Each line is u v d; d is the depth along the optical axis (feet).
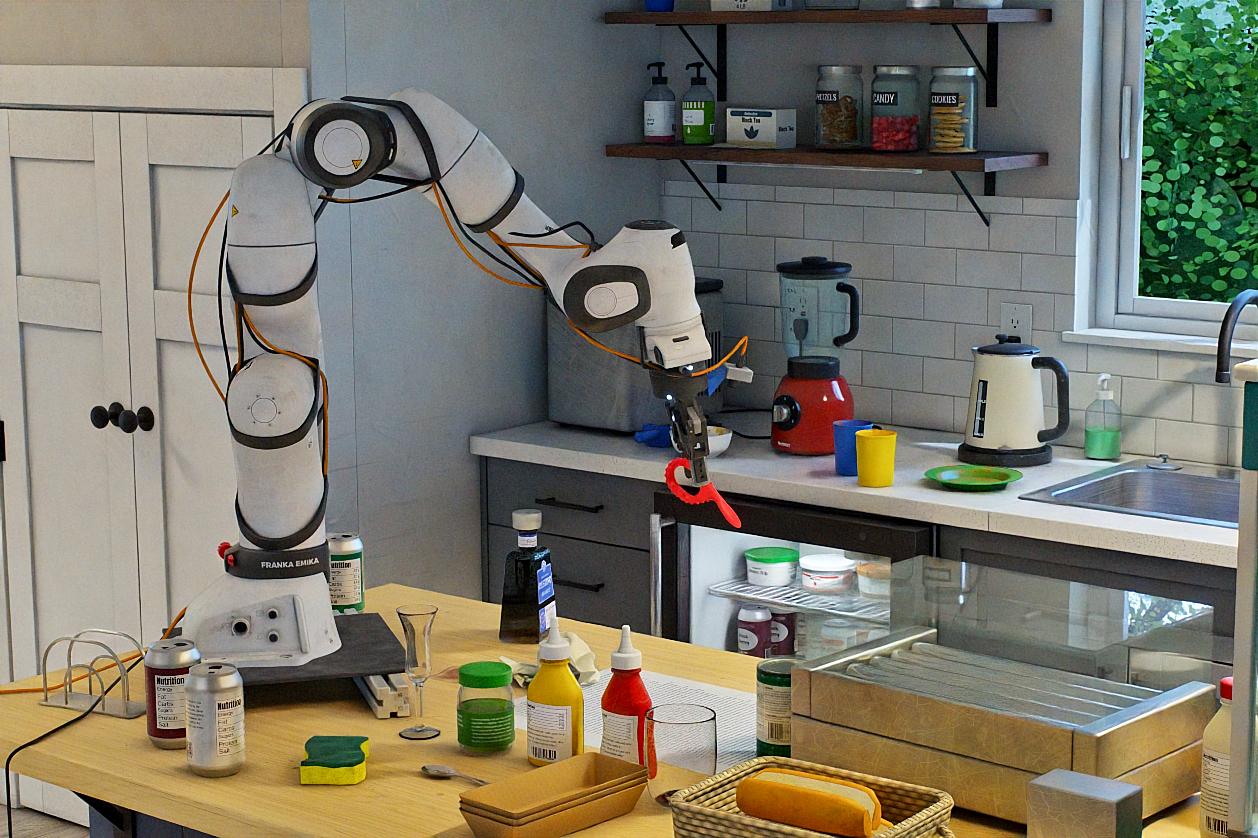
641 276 10.070
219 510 15.829
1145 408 15.180
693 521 14.826
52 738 9.409
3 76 16.616
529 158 16.341
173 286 15.819
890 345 16.356
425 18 15.430
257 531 9.913
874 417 16.521
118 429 16.346
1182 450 15.054
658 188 17.460
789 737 8.962
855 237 16.419
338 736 9.121
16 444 17.118
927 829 7.703
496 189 9.908
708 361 16.552
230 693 8.855
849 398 15.344
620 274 10.045
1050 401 15.614
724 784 8.092
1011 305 15.683
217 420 15.718
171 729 9.212
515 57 16.128
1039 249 15.514
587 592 15.784
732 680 10.157
